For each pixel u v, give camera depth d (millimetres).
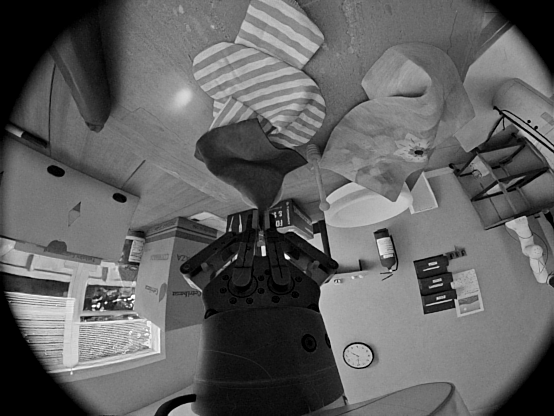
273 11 60
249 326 52
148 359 951
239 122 150
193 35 72
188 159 211
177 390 994
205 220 451
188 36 71
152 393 768
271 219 170
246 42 84
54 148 111
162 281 337
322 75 118
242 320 54
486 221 974
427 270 1108
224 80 112
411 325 981
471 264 932
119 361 714
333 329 1250
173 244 377
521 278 626
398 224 1403
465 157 1153
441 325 860
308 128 178
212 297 81
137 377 759
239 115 151
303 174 277
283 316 58
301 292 94
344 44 89
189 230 440
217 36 77
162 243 412
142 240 513
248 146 170
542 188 584
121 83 86
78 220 165
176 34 67
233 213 427
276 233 143
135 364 816
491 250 870
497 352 496
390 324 1065
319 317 70
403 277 1193
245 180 183
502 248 816
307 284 100
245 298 85
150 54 74
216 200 347
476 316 737
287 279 93
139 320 1089
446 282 985
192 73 102
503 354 457
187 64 93
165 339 1235
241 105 139
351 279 1397
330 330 1256
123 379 644
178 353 1277
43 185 111
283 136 180
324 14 67
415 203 1358
